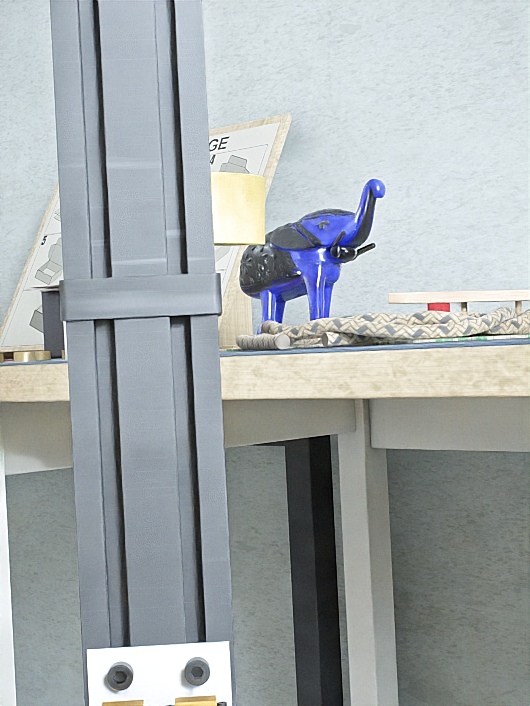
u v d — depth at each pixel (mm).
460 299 1263
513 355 734
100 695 538
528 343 728
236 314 1655
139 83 540
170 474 541
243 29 1782
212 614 542
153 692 539
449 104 1562
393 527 1641
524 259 1501
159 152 541
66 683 2092
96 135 549
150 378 541
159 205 541
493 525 1542
